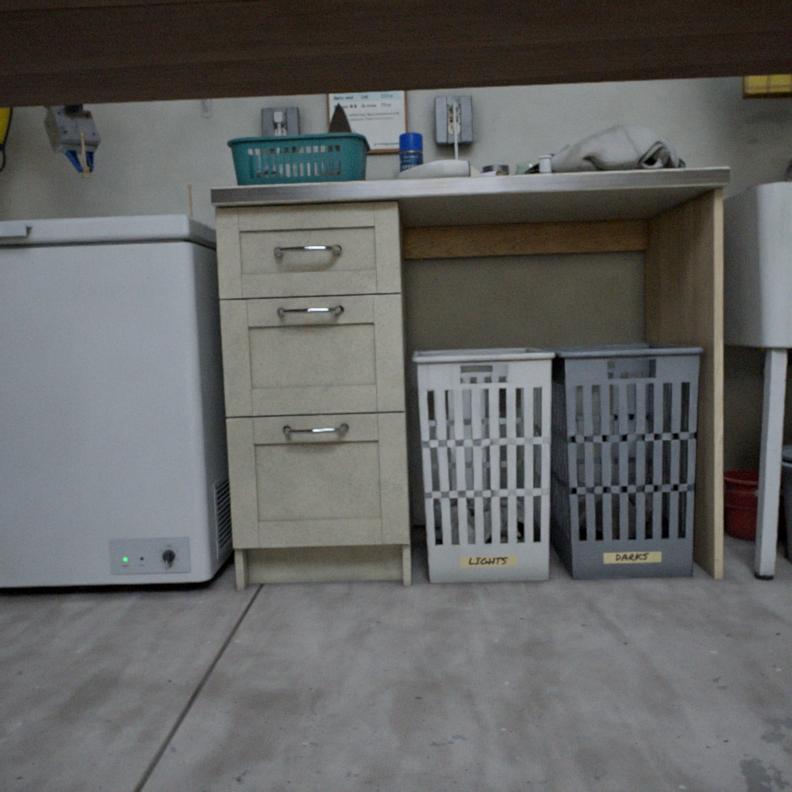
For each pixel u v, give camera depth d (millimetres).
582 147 1769
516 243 2318
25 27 283
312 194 1768
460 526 1889
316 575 1947
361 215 1801
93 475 1858
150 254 1811
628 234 2309
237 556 1896
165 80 348
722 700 1282
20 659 1543
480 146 2347
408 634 1599
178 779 1110
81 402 1844
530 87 2330
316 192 1768
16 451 1857
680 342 2055
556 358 1937
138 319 1824
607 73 360
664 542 1883
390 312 1818
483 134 2344
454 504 2083
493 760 1130
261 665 1476
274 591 1889
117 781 1111
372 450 1855
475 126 2343
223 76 345
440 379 1850
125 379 1837
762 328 1805
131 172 2376
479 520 1886
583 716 1246
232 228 1810
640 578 1890
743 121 2325
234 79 350
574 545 1888
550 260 2372
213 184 2374
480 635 1581
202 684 1416
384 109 2330
